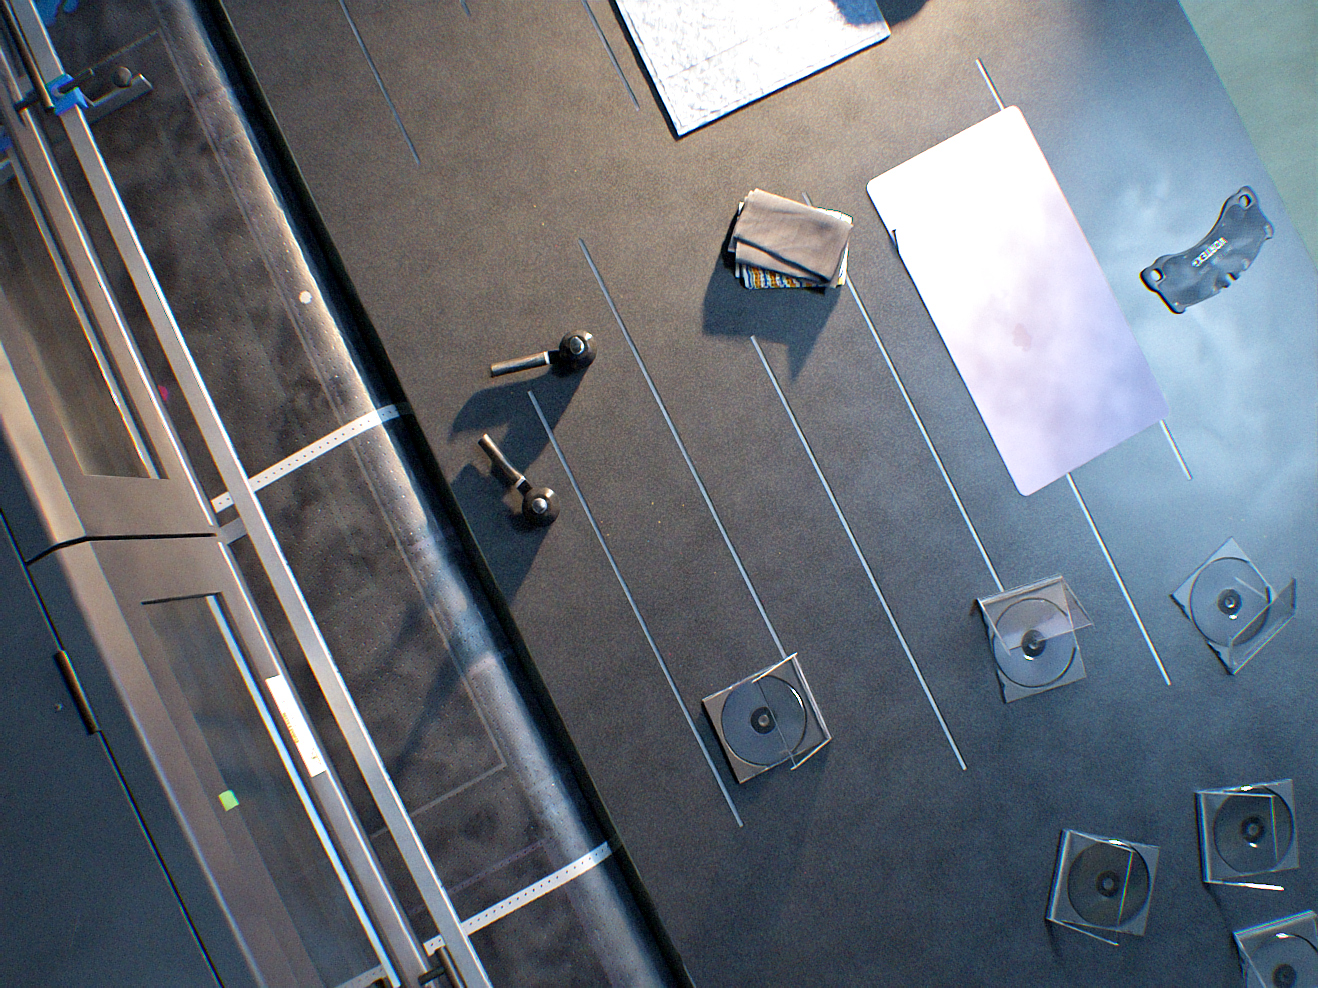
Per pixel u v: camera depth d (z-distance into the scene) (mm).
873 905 2374
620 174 2426
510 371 2389
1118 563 2398
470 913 2372
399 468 2415
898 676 2390
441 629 2393
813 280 2394
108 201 2293
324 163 2427
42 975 1755
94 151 2296
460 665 2390
